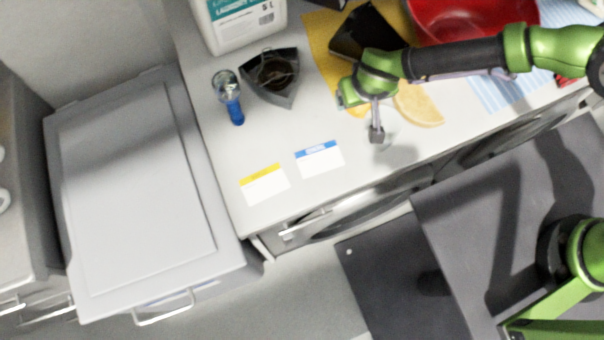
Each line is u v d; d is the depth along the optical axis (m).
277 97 0.747
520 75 0.816
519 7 0.740
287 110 0.780
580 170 0.718
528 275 0.646
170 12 0.873
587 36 0.344
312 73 0.811
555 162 0.725
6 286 0.672
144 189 0.855
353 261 1.564
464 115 0.779
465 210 0.691
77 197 0.847
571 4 0.905
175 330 1.470
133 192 0.853
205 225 0.828
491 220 0.684
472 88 0.800
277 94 0.793
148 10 0.920
